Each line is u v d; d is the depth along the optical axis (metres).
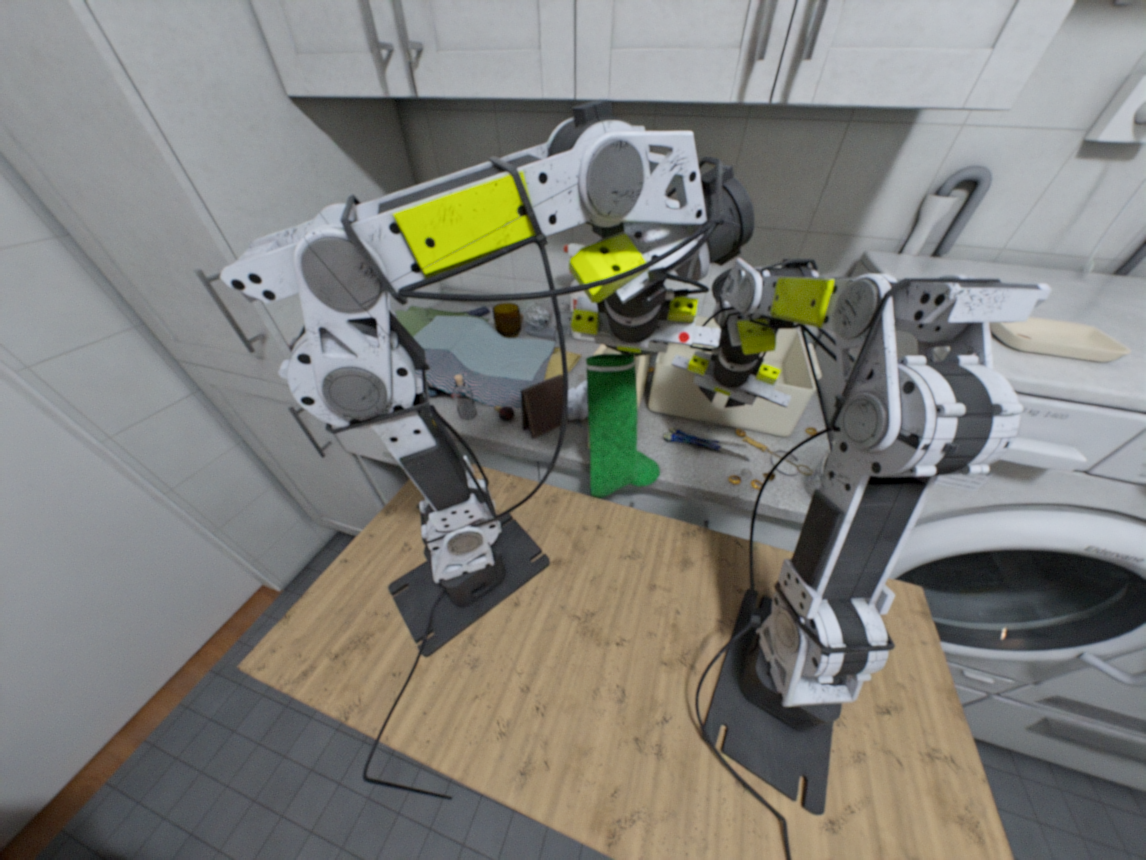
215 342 0.879
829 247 0.880
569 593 0.541
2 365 0.731
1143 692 0.749
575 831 0.363
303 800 1.004
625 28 0.525
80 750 1.023
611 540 0.607
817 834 0.364
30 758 0.933
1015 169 0.711
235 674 1.222
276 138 0.714
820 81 0.499
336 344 0.252
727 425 0.802
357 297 0.229
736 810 0.376
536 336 1.099
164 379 0.968
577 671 0.467
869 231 0.839
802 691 0.380
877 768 0.401
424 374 0.331
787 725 0.420
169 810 0.984
